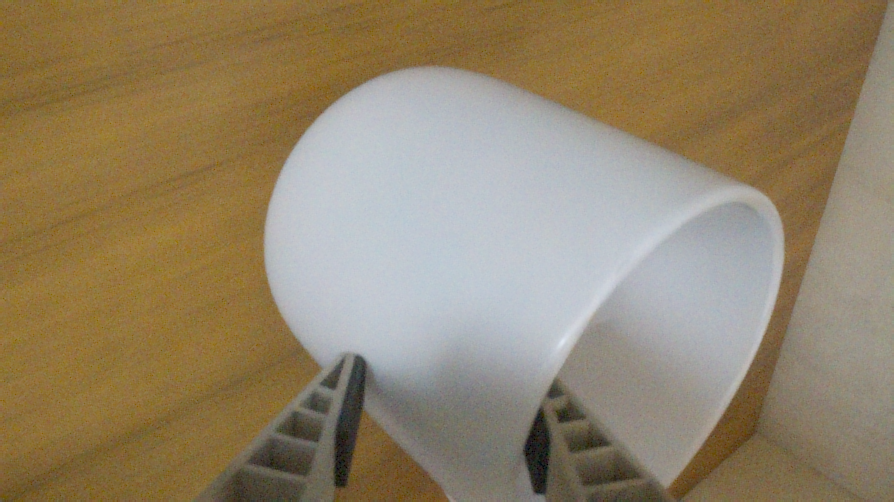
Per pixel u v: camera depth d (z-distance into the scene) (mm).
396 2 192
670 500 99
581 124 149
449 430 129
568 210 126
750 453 561
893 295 453
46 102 148
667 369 186
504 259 126
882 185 435
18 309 162
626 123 282
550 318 117
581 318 115
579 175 132
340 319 150
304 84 185
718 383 177
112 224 168
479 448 124
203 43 164
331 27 183
